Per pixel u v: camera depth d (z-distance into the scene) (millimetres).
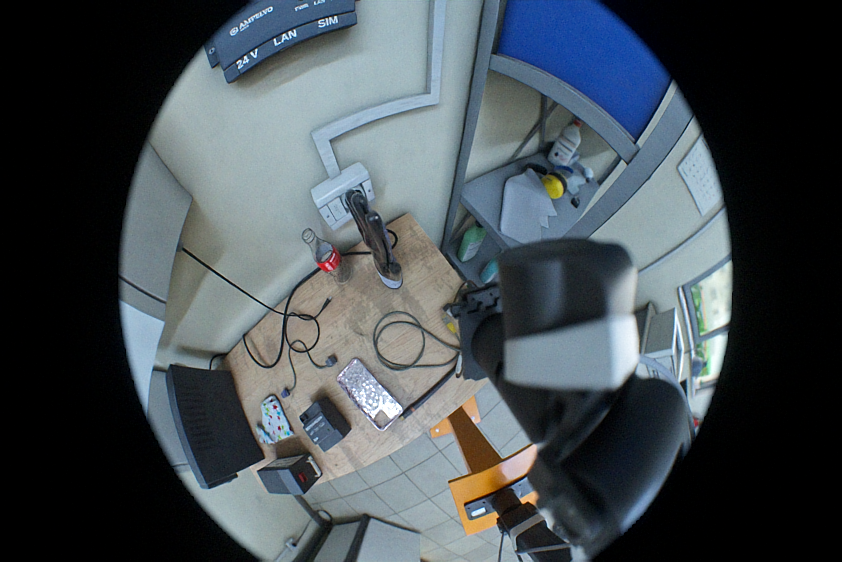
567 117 535
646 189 386
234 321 288
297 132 165
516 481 234
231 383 263
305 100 136
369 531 461
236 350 316
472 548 445
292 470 170
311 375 325
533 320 63
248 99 76
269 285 328
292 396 301
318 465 241
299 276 389
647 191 384
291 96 118
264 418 261
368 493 740
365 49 119
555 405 59
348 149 247
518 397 85
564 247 63
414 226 466
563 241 75
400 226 465
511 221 480
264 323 357
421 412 313
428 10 87
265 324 356
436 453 909
